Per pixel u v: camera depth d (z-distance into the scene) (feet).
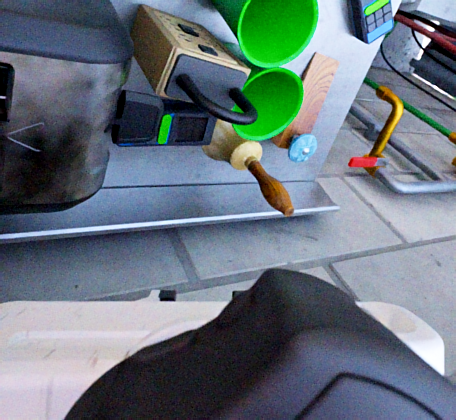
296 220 2.203
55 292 1.381
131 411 0.268
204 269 1.689
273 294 0.316
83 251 1.563
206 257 1.751
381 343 0.246
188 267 1.679
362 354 0.236
